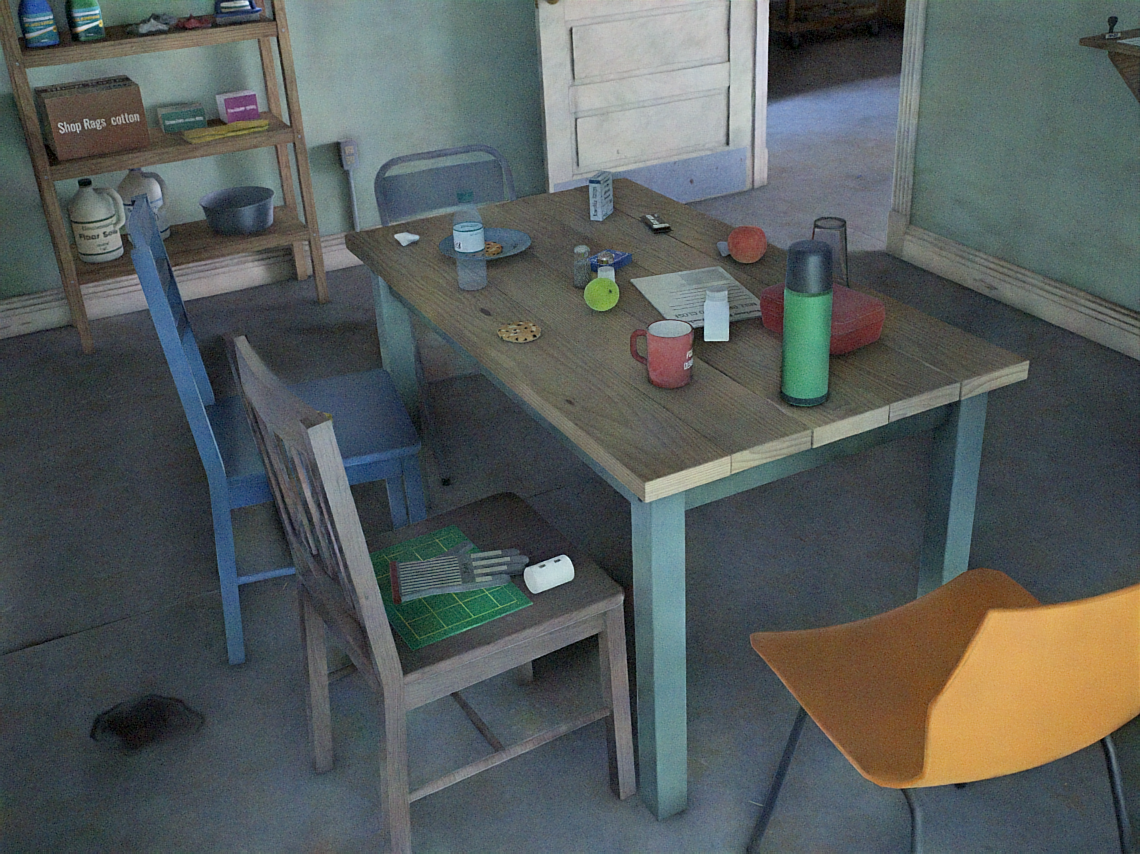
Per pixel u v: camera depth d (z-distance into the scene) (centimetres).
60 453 360.5
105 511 329.3
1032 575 282.6
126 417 379.8
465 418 367.8
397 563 214.8
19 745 247.9
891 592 279.4
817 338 195.3
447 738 243.5
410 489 261.9
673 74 512.7
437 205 347.4
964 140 427.3
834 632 194.4
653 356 207.5
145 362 417.0
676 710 211.7
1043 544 293.5
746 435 193.2
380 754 197.1
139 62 429.5
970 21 411.2
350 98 468.4
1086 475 320.8
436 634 198.5
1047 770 227.7
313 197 439.9
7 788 237.1
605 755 237.0
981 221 429.7
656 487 183.0
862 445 212.5
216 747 244.5
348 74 464.5
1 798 234.7
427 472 339.6
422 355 410.7
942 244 447.4
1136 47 329.9
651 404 204.4
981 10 405.7
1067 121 385.4
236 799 231.4
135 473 347.4
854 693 180.7
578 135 503.9
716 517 311.5
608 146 512.3
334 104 466.5
